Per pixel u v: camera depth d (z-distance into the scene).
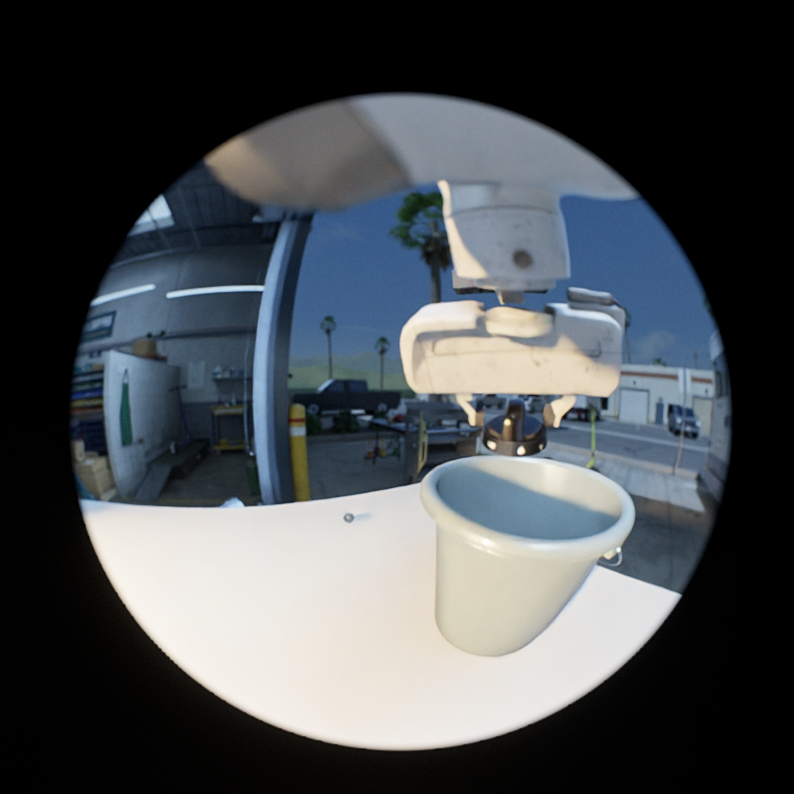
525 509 0.361
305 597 0.316
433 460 2.181
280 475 1.861
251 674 0.112
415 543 0.533
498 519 0.378
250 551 0.410
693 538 0.569
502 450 0.194
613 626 0.141
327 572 0.401
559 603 0.148
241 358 3.920
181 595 0.189
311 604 0.301
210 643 0.129
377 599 0.338
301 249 1.643
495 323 0.145
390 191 0.051
